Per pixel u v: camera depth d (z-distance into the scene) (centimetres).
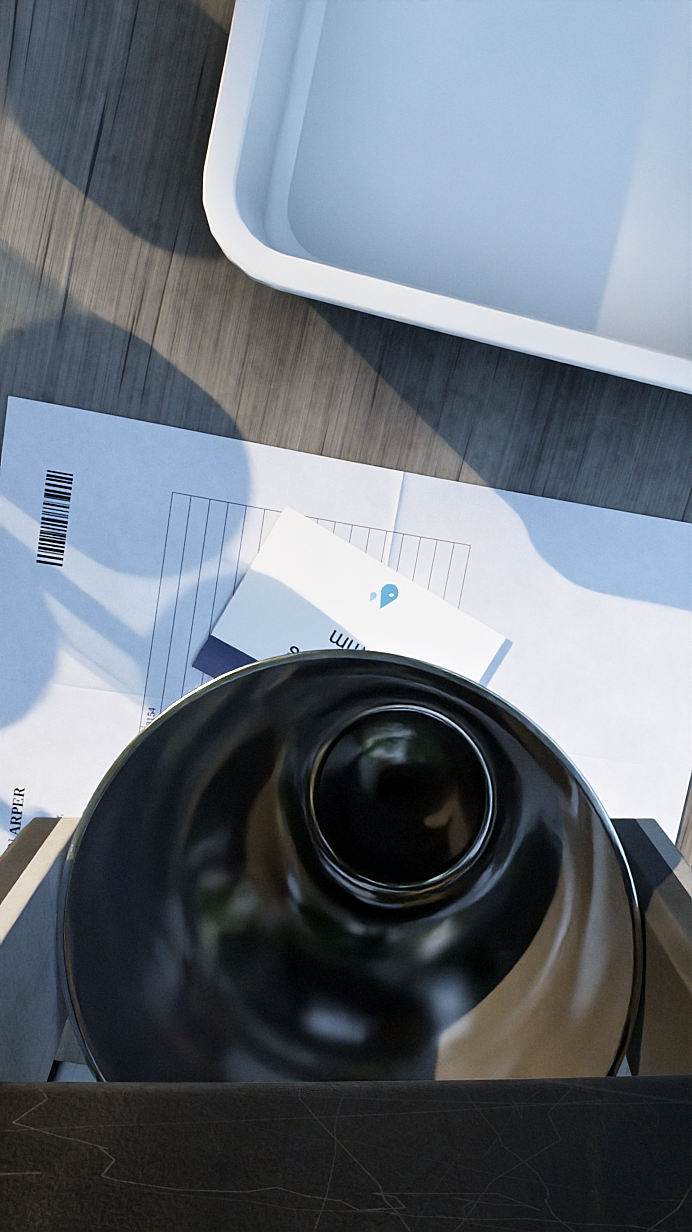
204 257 31.1
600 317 32.9
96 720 33.2
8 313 30.5
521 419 33.6
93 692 33.0
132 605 32.6
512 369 33.2
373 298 26.8
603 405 33.9
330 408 32.5
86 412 31.3
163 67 29.8
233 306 31.5
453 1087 6.2
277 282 26.4
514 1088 6.2
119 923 12.4
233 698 12.0
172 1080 12.0
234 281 31.3
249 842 17.8
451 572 34.1
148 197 30.5
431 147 31.1
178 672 33.3
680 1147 5.8
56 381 31.1
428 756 21.2
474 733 20.9
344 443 32.8
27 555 31.8
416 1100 6.1
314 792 21.4
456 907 19.8
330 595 33.4
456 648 34.5
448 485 33.5
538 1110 6.0
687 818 37.4
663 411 34.3
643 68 31.7
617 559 35.0
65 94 29.6
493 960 16.1
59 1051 35.2
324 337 32.1
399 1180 5.5
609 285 32.8
